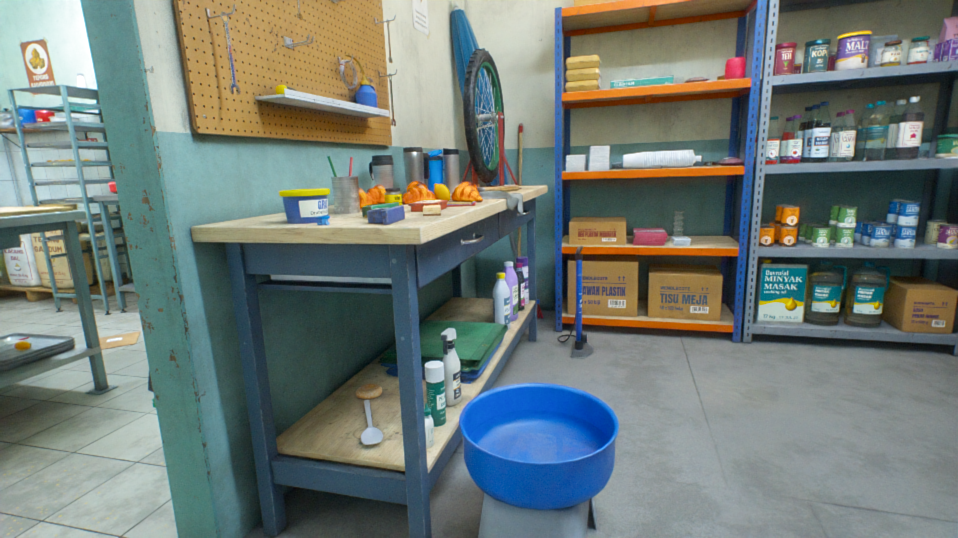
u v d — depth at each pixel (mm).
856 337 2558
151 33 1103
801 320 2661
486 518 1190
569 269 2934
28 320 3659
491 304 2737
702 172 2597
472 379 1778
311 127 1620
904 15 2603
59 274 4073
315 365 1710
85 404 2268
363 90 1820
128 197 1156
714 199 3017
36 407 2260
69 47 4115
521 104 3216
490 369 1869
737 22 2804
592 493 1132
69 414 2179
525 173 3299
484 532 1194
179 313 1186
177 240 1174
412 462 1222
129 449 1880
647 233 2808
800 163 2592
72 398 2336
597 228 2863
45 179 4485
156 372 1245
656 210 3120
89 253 4254
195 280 1225
